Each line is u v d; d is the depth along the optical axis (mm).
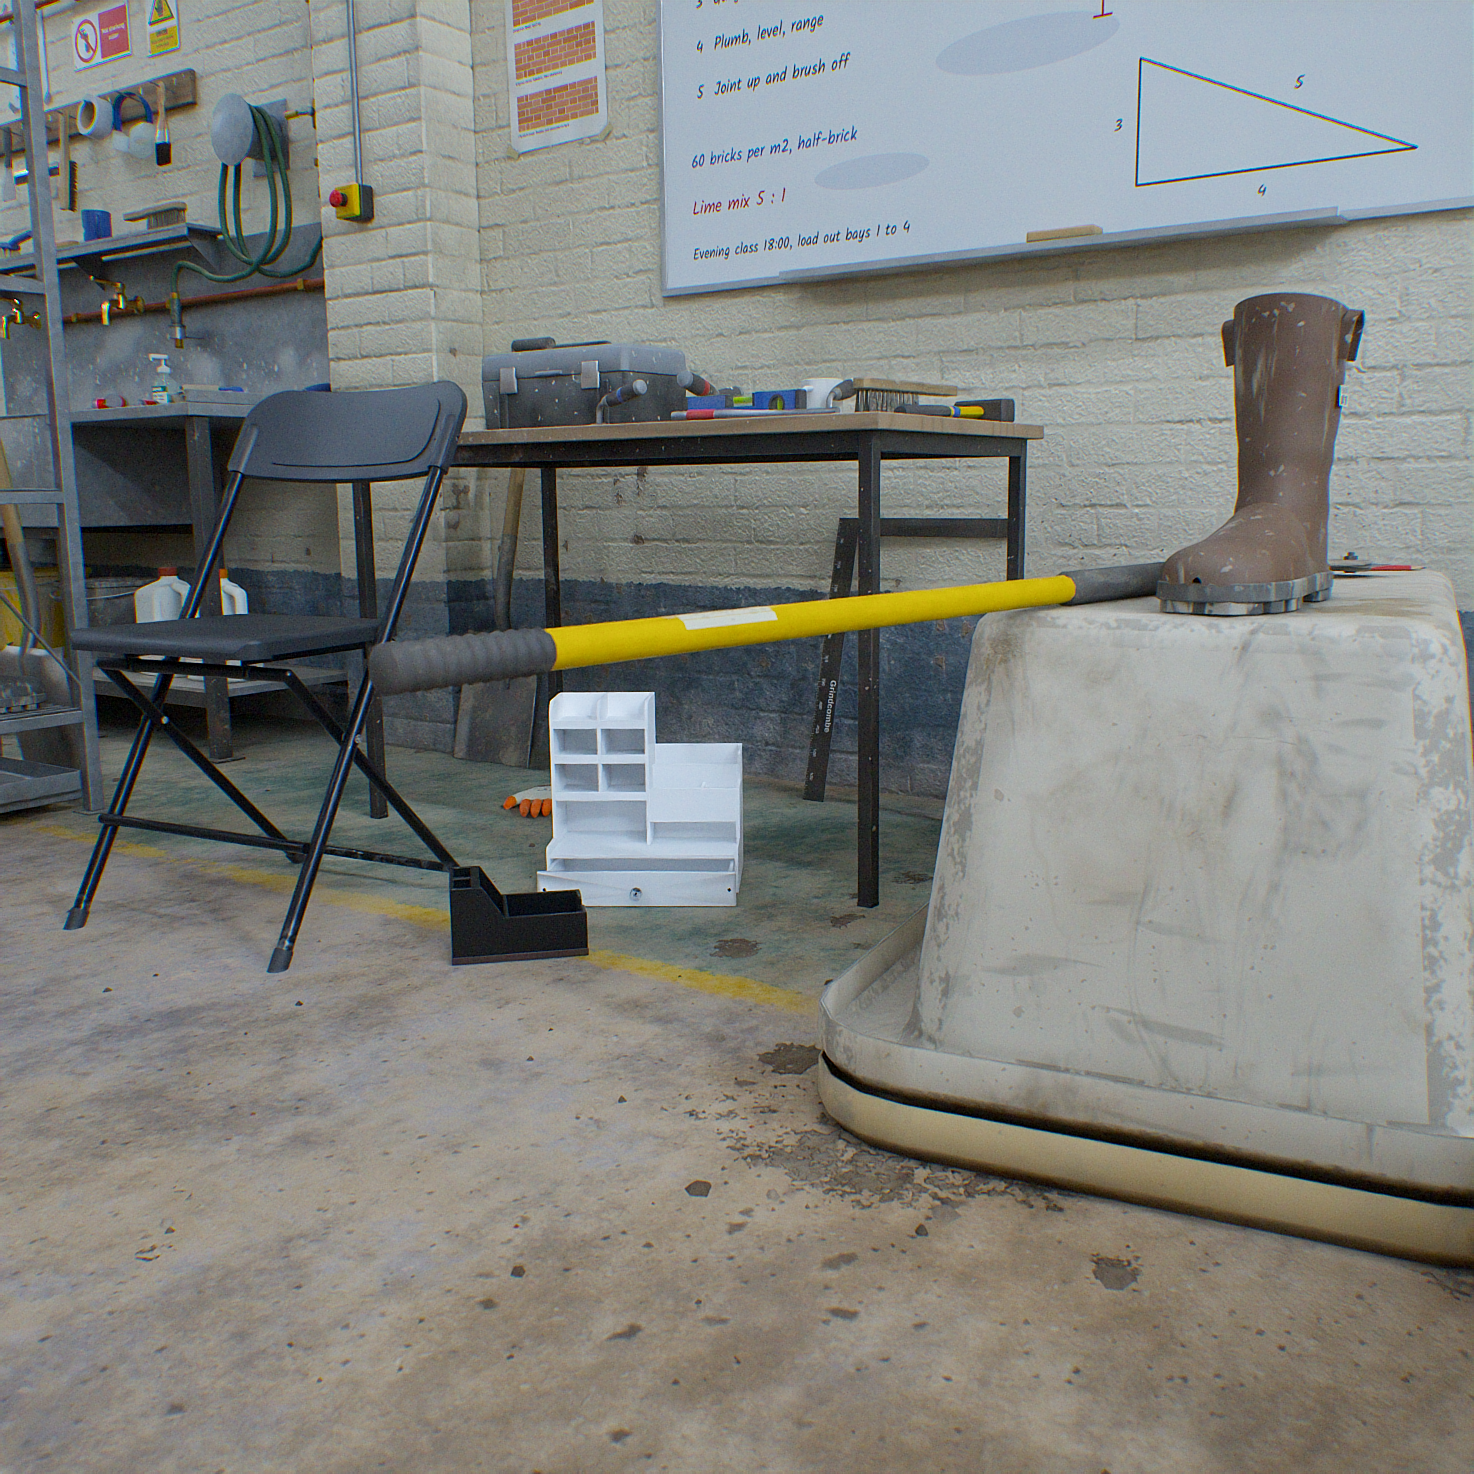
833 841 2583
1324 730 1237
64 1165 1357
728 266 3017
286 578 4034
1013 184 2632
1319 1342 1055
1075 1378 1015
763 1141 1391
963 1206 1261
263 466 2315
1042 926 1349
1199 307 2484
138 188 4174
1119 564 2631
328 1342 1068
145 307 4157
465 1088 1523
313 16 3412
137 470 3839
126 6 4081
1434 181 2238
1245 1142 1195
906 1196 1280
